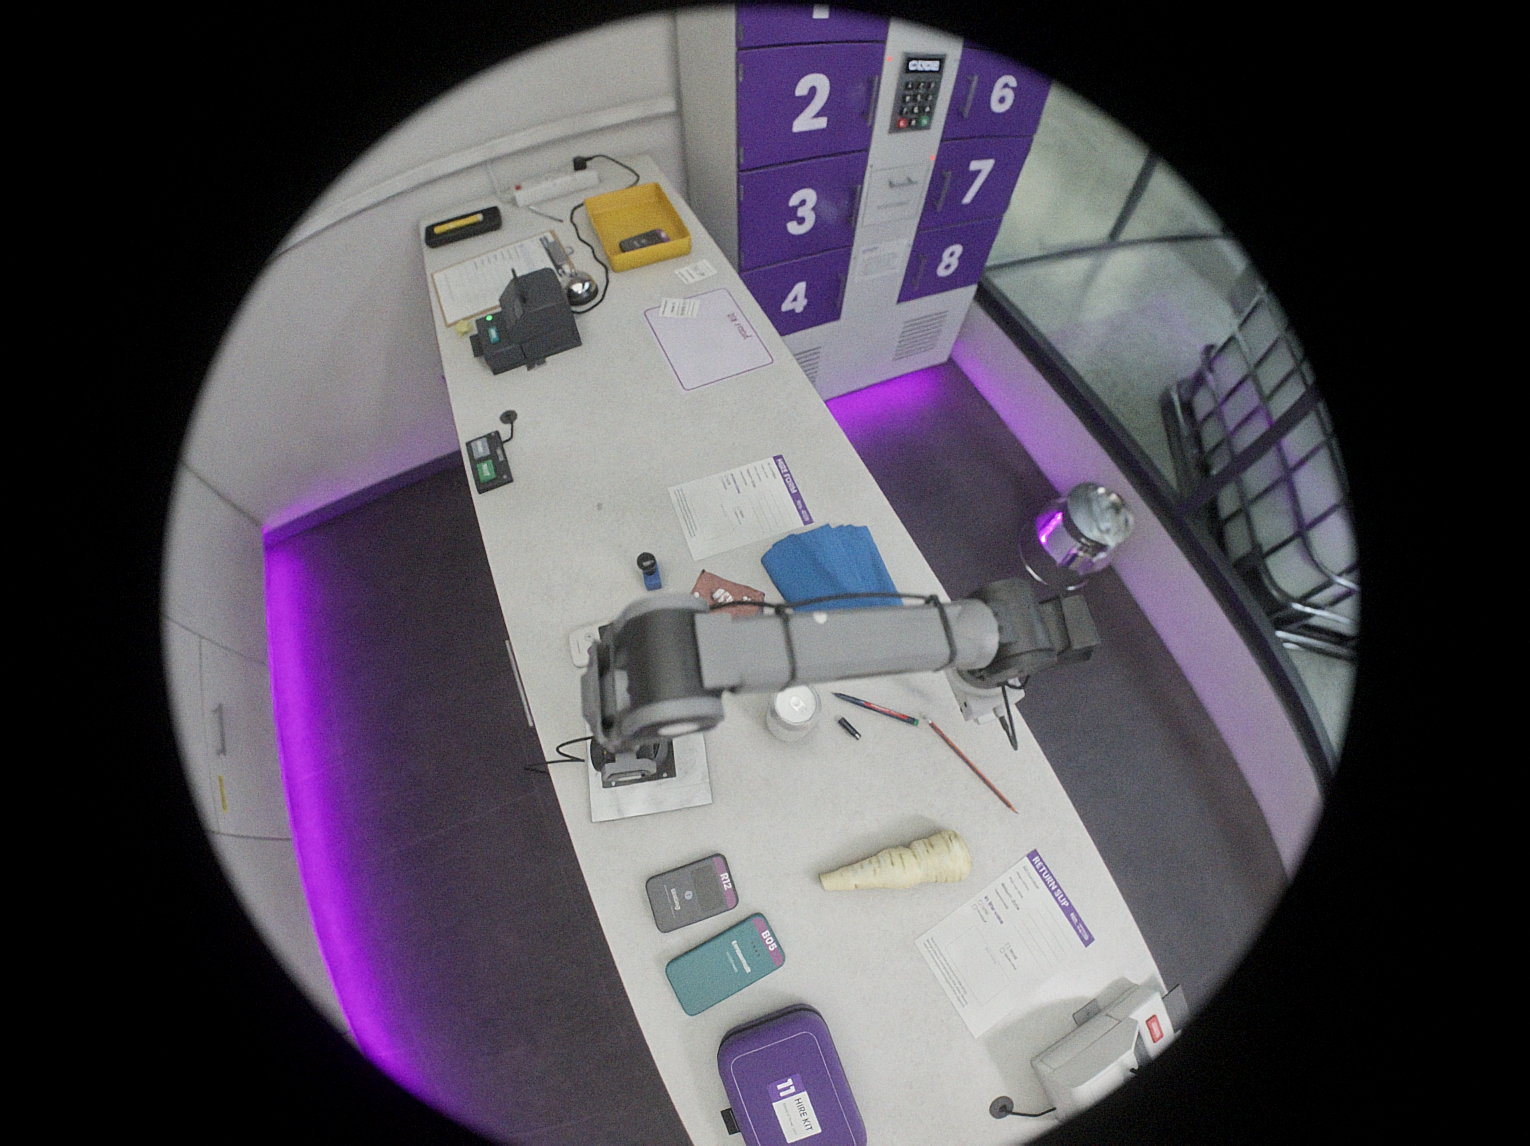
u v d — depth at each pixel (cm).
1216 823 153.2
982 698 53.5
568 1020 131.6
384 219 114.9
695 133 122.6
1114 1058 48.1
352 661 168.5
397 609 176.1
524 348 95.0
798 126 106.1
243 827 118.0
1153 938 140.3
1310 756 131.8
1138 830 153.0
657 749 62.9
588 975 136.4
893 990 61.1
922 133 117.6
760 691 35.9
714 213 134.6
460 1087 121.8
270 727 146.3
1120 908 64.5
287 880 126.2
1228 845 150.3
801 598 78.5
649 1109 123.3
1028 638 38.8
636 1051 129.2
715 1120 54.9
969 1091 56.2
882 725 73.8
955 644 37.7
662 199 117.6
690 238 108.3
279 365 131.6
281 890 121.8
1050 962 62.1
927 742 73.0
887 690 75.7
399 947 136.1
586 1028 131.0
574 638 76.2
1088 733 164.7
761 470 89.7
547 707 73.8
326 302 124.8
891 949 63.0
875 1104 55.8
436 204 118.7
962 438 208.8
